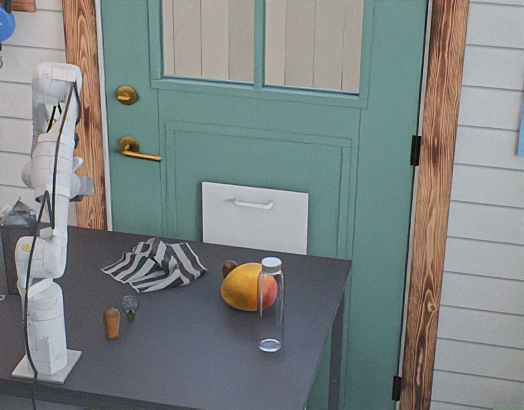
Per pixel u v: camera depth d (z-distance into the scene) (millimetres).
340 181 3247
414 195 3210
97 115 3311
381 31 3025
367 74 3082
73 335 2819
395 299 3375
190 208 3402
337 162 3223
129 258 3125
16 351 2754
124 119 3321
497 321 3326
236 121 3240
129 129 3332
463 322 3354
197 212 3402
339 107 3148
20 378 2655
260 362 2722
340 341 3246
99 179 3405
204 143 3295
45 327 2602
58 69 2639
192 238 3446
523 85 2998
